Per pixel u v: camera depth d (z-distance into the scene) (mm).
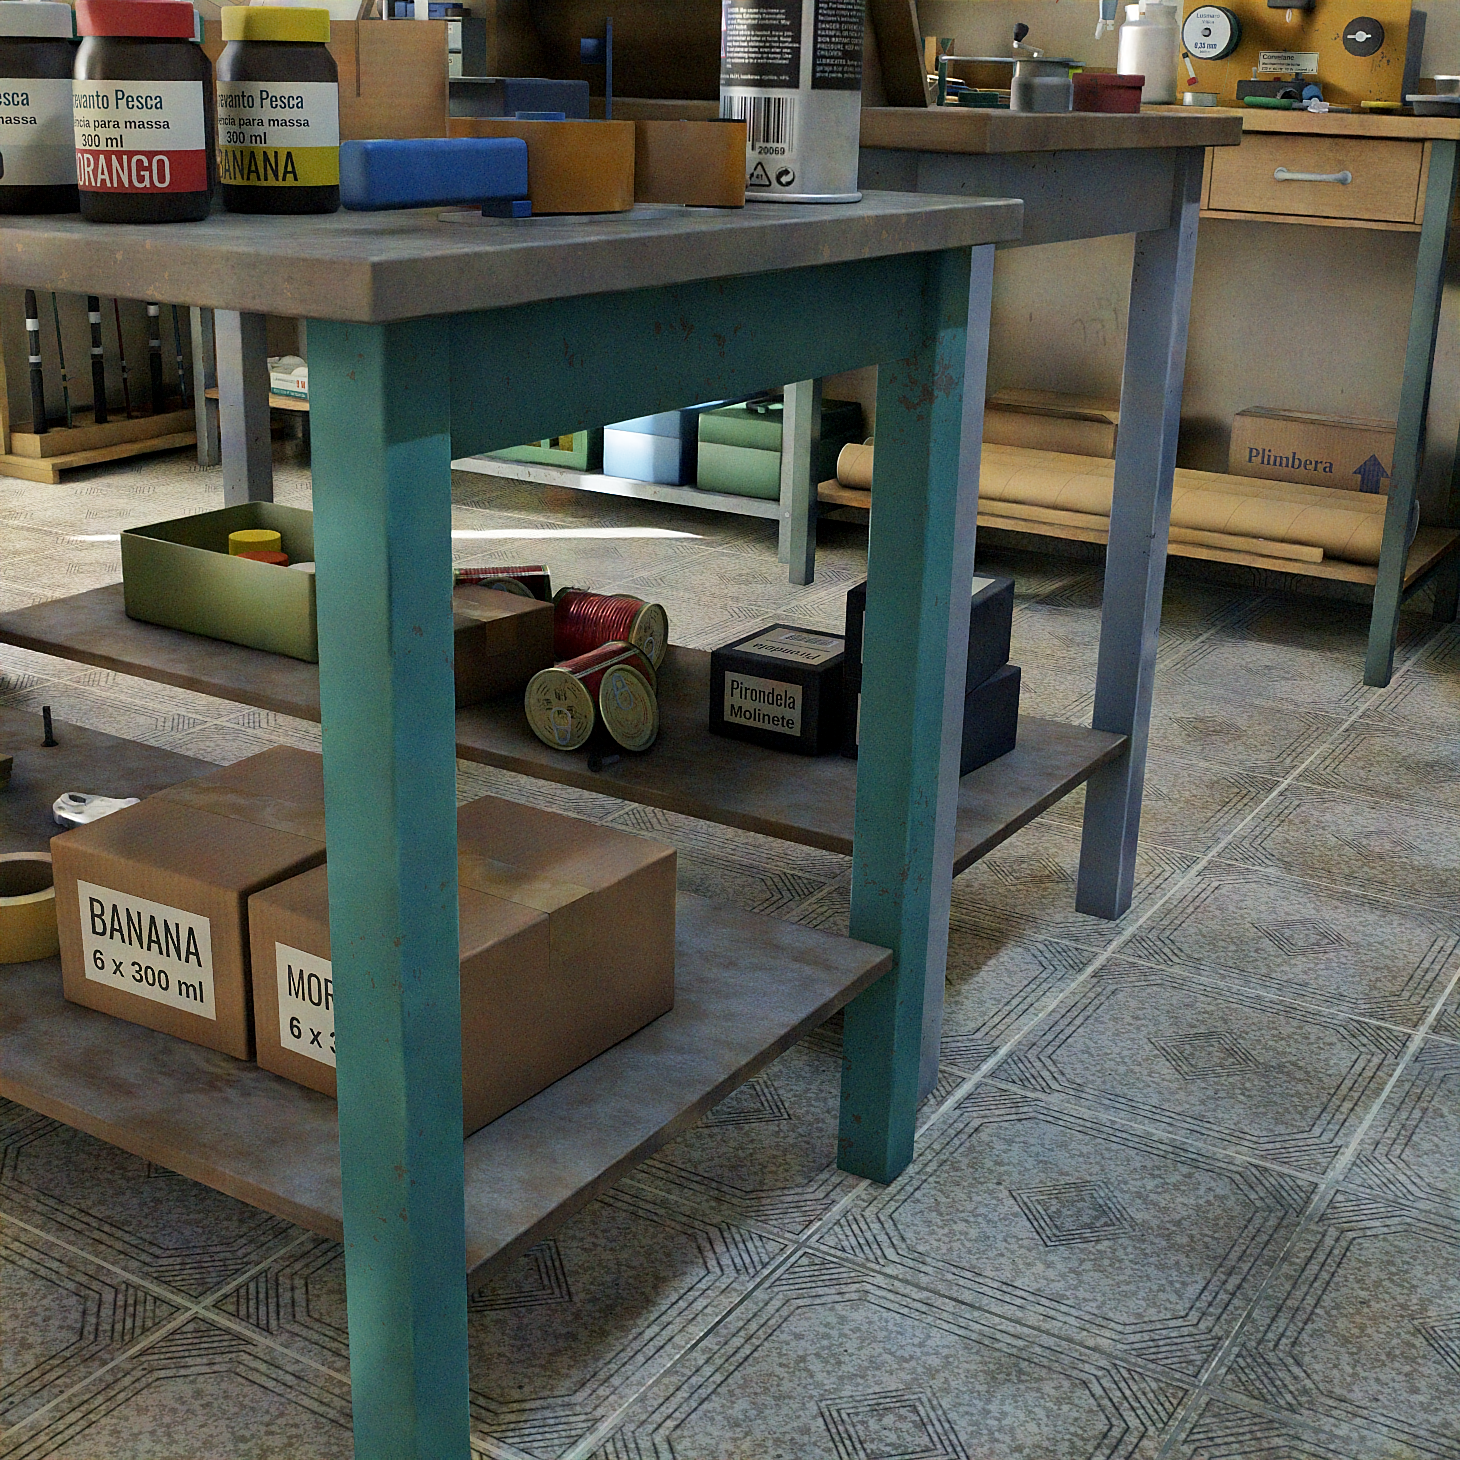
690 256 1066
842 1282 1500
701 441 3776
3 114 1041
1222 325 3561
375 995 1023
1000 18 3632
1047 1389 1380
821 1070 1822
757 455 3719
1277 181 2929
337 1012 1042
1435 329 2875
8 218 1033
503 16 1729
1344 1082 1822
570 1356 1403
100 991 1410
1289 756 2717
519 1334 1427
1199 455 3648
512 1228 1168
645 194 1168
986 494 3399
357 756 984
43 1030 1389
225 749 2631
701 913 1617
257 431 2697
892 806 1532
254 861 1362
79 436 4357
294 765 1551
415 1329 1081
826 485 3582
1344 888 2272
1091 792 2135
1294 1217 1600
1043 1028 1914
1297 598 3569
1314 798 2557
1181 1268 1527
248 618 2298
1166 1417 1353
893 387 1438
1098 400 3695
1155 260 1945
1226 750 2735
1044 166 1640
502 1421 1333
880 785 1533
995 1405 1362
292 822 1433
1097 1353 1421
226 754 2612
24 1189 1590
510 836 1419
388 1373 1099
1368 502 3232
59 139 1058
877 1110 1616
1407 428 2917
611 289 1010
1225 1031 1917
